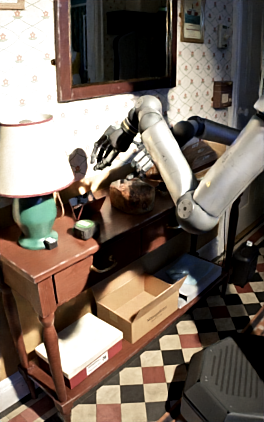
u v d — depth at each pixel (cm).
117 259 122.5
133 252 128.4
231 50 202.0
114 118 146.9
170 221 141.1
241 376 128.5
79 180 142.5
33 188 93.2
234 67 205.4
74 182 140.8
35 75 113.5
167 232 141.7
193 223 77.8
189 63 174.5
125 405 146.2
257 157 70.0
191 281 187.8
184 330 190.2
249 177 72.8
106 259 118.1
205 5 170.9
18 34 103.7
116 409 144.2
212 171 75.7
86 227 112.3
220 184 74.1
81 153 139.1
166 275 194.0
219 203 75.6
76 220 125.0
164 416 140.2
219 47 188.5
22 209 101.3
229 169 72.7
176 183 82.7
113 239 114.8
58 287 104.9
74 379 130.8
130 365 168.0
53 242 106.7
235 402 117.6
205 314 201.7
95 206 126.7
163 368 166.0
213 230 246.8
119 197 130.6
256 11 214.2
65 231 117.7
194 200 77.7
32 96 115.2
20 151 91.0
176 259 208.4
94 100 136.1
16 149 90.9
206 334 186.8
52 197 105.6
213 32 182.9
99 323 152.8
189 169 85.1
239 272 218.9
